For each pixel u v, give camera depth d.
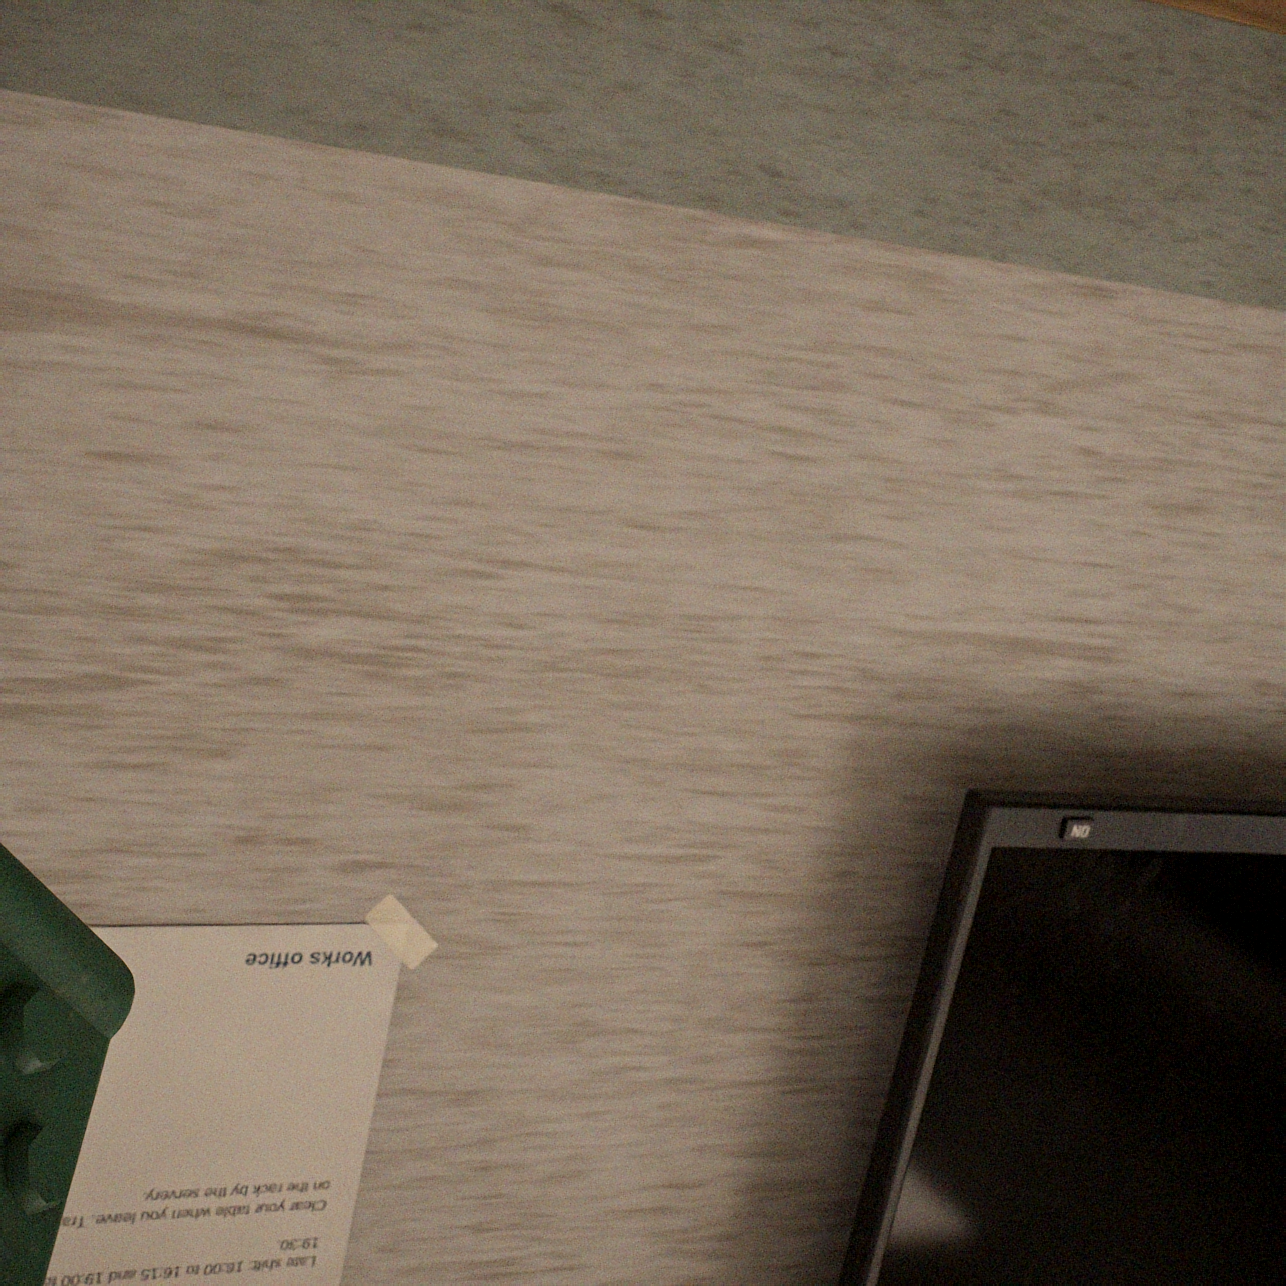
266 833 1.246
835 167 1.275
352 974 1.294
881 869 1.441
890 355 1.328
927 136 1.295
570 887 1.343
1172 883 1.437
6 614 1.146
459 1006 1.334
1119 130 1.351
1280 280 1.438
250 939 1.259
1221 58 1.367
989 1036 1.408
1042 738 1.466
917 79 1.281
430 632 1.252
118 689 1.184
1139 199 1.372
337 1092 1.313
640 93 1.211
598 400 1.255
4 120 1.075
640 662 1.317
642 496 1.285
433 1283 1.385
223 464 1.172
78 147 1.093
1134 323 1.398
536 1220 1.405
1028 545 1.414
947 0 1.274
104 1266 1.282
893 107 1.280
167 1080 1.263
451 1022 1.335
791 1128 1.472
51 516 1.141
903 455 1.353
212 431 1.164
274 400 1.174
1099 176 1.355
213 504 1.176
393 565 1.231
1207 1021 1.488
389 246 1.176
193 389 1.153
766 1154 1.470
